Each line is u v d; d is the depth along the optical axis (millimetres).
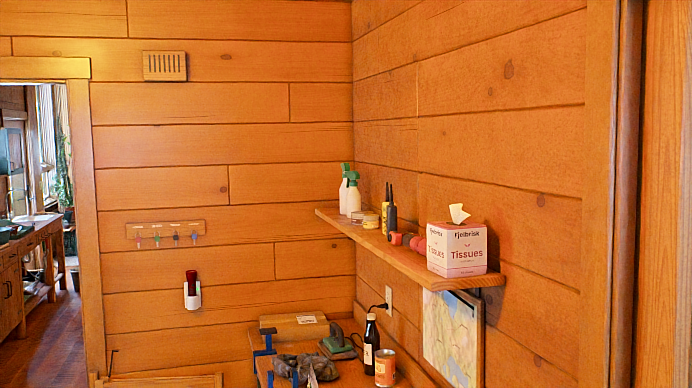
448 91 1774
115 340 2688
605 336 1106
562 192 1241
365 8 2577
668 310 1027
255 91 2731
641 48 1061
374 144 2535
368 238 2026
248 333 2779
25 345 5232
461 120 1696
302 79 2779
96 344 2653
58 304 6487
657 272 1048
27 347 5181
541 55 1293
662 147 1024
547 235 1302
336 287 2921
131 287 2682
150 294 2705
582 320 1168
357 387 2149
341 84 2828
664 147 1019
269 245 2819
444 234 1460
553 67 1252
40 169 8378
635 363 1112
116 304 2672
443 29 1788
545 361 1335
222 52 2678
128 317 2691
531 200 1358
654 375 1066
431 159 1926
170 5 2605
